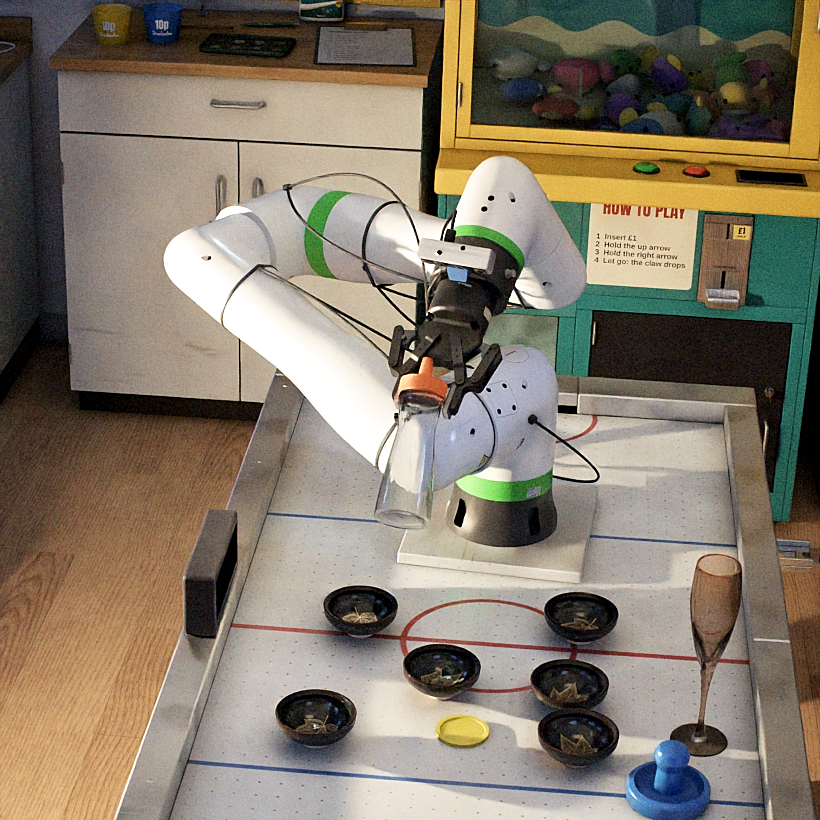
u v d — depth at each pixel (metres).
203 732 2.363
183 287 2.732
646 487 2.951
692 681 2.490
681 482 2.968
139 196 4.554
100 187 4.553
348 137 4.448
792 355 4.236
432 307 2.430
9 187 4.822
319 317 2.660
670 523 2.855
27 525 4.359
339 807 2.241
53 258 5.141
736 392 3.173
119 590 4.127
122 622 4.016
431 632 2.577
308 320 2.650
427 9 4.771
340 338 2.632
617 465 3.012
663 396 3.152
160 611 4.059
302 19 4.724
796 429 4.309
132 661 3.890
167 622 4.022
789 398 4.279
